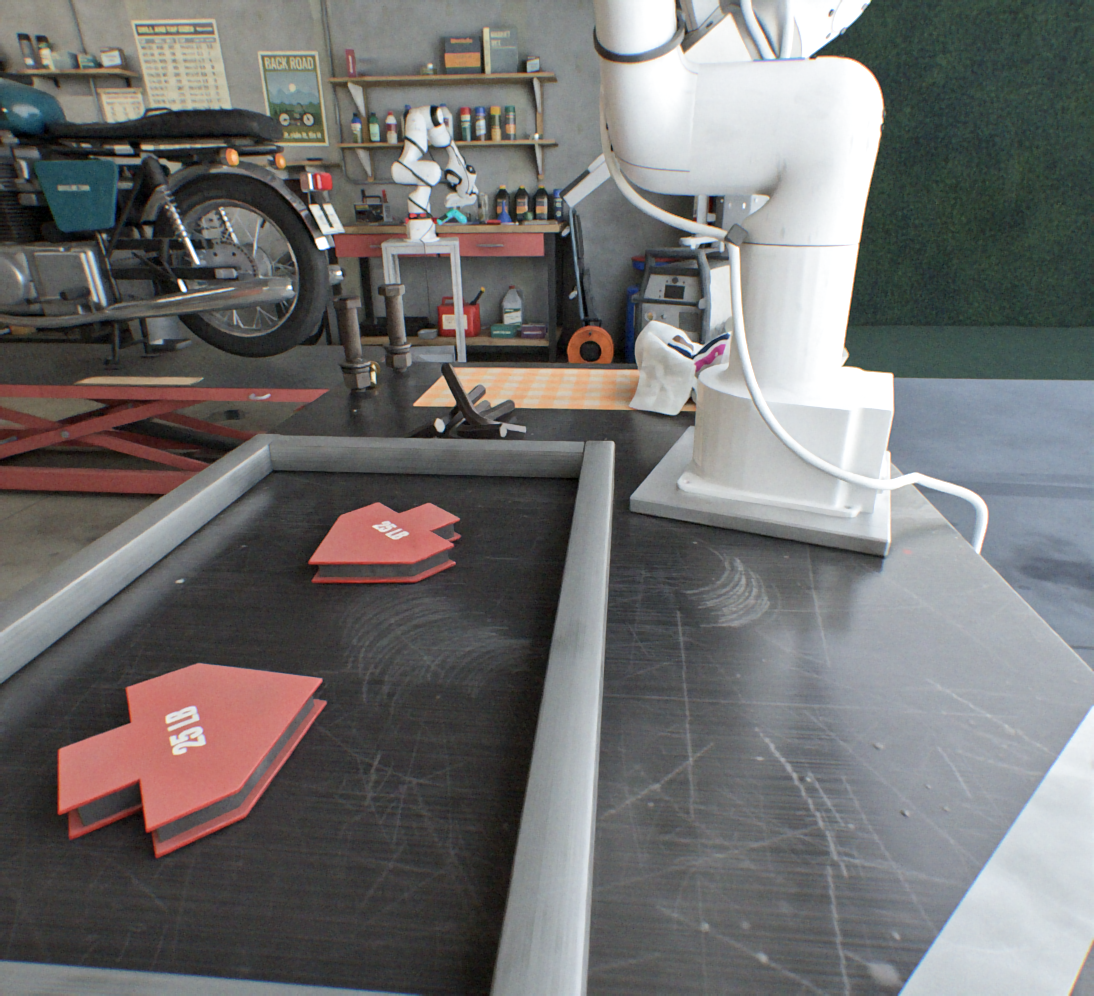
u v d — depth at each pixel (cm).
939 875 23.4
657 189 46.6
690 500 49.0
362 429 68.5
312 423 70.4
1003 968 19.6
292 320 249.1
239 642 36.0
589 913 20.9
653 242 456.5
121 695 32.2
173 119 217.0
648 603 39.2
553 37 413.8
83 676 33.5
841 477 44.5
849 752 28.5
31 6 432.7
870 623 37.1
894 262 569.7
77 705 31.6
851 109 40.4
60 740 29.5
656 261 420.4
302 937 21.6
